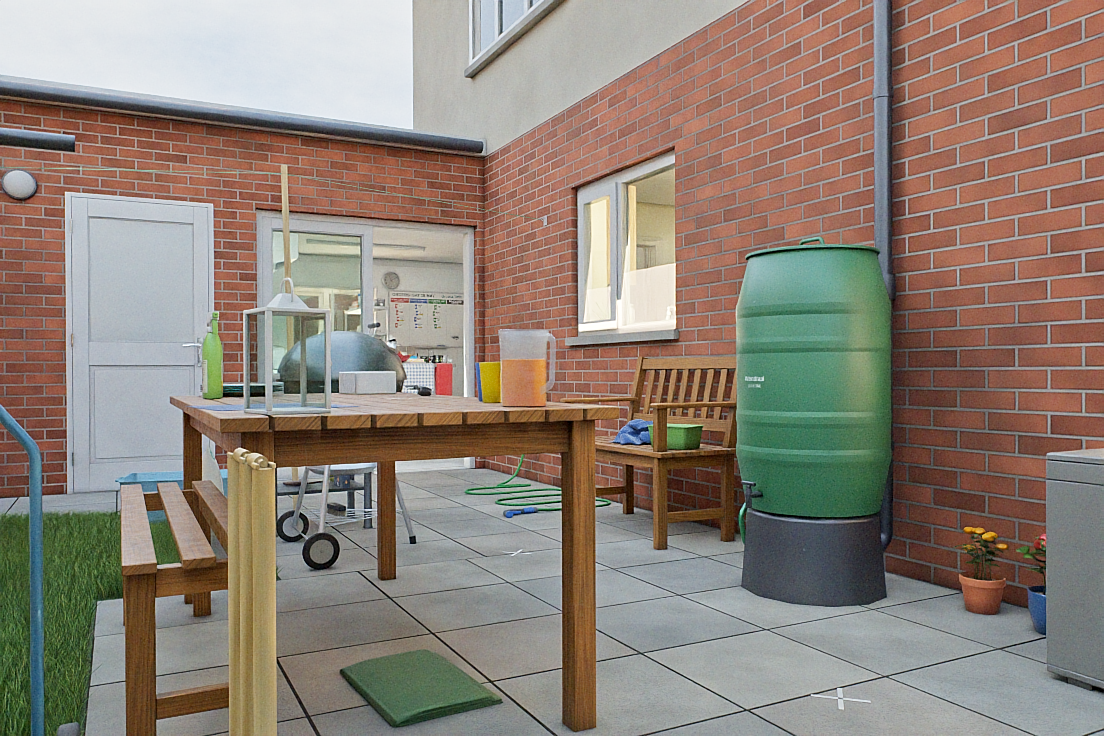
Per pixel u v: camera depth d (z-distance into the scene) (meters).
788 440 2.916
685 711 2.005
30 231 5.571
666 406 3.811
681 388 4.439
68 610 2.731
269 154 6.271
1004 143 2.918
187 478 2.954
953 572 3.109
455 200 6.953
